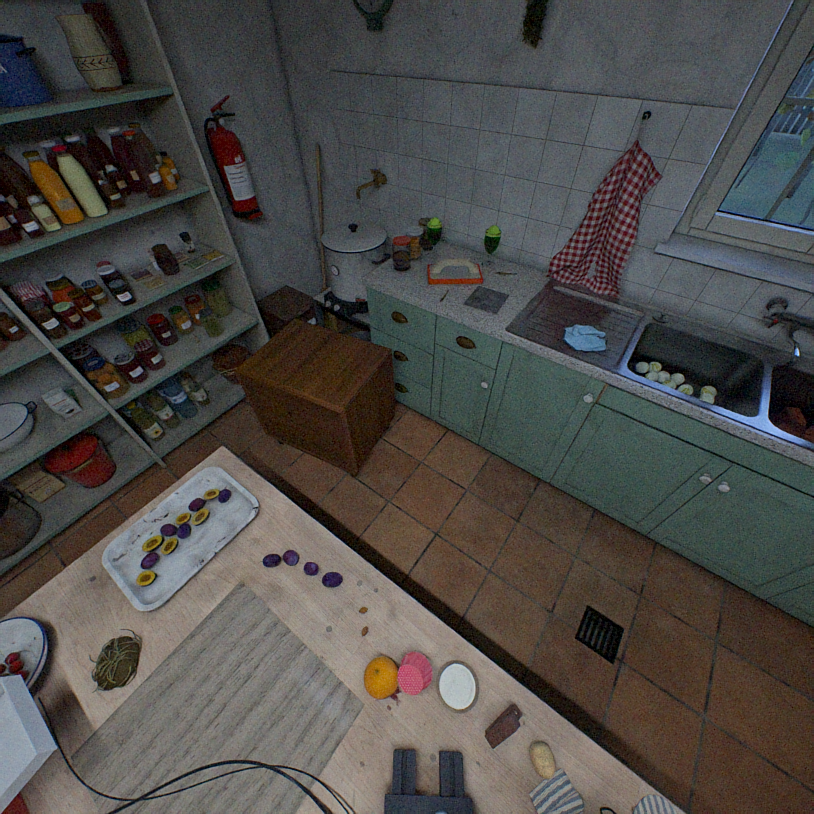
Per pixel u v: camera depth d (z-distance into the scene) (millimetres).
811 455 1054
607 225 1480
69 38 1197
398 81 1629
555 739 680
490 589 1638
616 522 1835
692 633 1510
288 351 1812
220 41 1672
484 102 1481
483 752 670
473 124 1556
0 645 773
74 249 1585
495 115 1487
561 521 1843
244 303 2138
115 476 1939
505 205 1687
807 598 1371
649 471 1465
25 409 1595
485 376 1684
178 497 1014
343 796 635
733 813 1169
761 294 1328
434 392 1997
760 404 1184
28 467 1787
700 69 1095
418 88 1598
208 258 1858
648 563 1700
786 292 1282
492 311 1542
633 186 1296
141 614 830
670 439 1312
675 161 1248
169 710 715
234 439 2217
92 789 640
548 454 1764
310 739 684
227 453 1124
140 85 1388
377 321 1913
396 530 1825
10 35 1086
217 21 1631
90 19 1196
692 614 1556
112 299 1627
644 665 1441
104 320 1525
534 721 698
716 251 1365
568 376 1410
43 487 1814
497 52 1364
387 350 1806
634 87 1205
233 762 661
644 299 1578
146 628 811
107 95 1247
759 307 1355
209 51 1658
